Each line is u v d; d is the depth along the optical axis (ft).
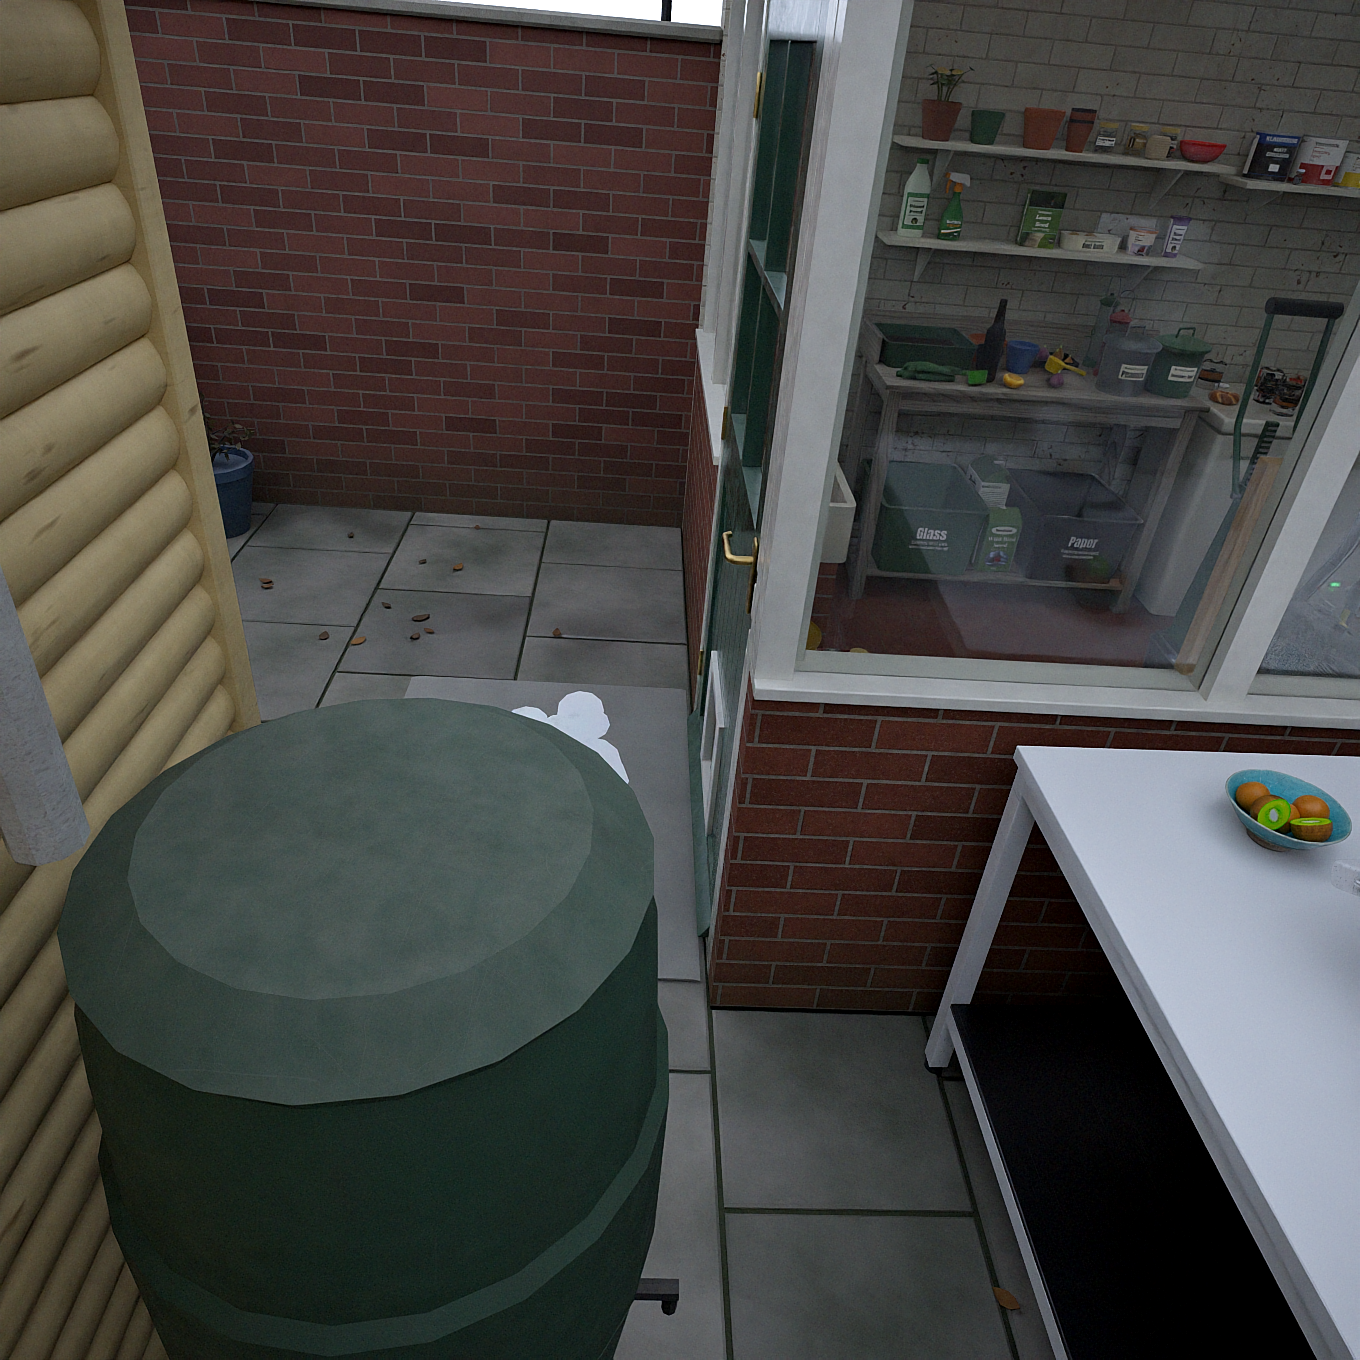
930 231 12.463
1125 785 5.493
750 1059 7.137
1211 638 6.100
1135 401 11.797
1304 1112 3.817
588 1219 3.072
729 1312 5.735
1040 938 7.178
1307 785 5.246
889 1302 5.821
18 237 2.940
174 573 4.057
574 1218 3.018
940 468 13.959
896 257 12.620
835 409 5.061
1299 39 11.438
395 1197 2.528
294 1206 2.496
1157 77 11.610
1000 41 11.376
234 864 2.750
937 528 12.712
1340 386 5.094
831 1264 5.979
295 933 2.567
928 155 11.996
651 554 13.947
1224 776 5.637
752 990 7.411
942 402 11.846
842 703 5.943
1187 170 12.156
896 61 4.435
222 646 4.563
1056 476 14.067
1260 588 5.694
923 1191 6.402
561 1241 3.010
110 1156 2.845
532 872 2.822
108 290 3.471
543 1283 2.959
